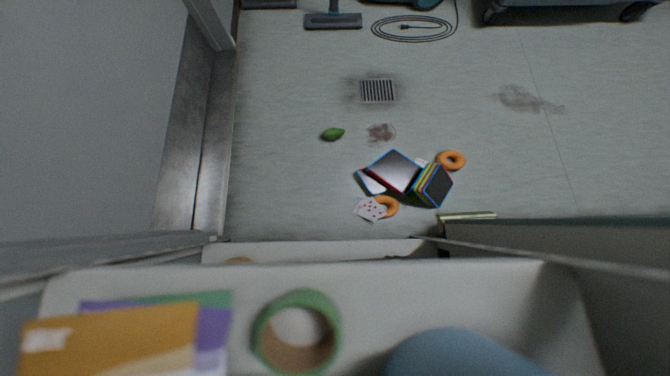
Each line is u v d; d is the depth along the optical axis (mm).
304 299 247
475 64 990
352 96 946
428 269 297
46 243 356
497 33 1037
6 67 339
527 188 835
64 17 419
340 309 285
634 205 817
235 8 1026
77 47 440
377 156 872
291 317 282
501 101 938
